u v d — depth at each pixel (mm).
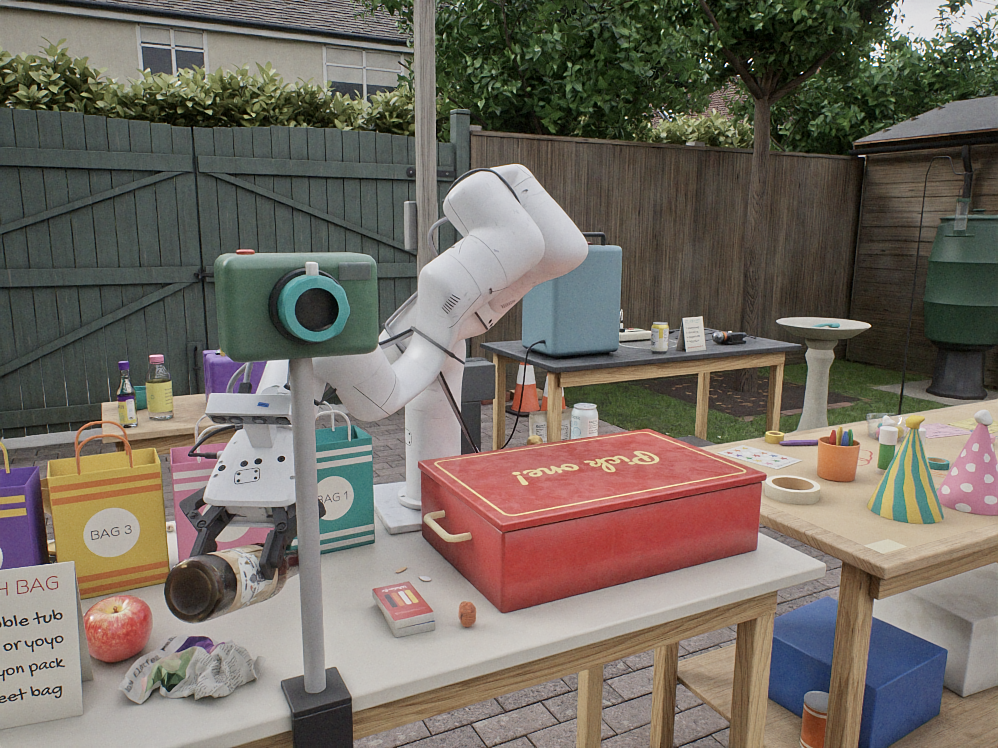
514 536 955
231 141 4388
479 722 1890
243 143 4419
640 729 1867
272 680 825
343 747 792
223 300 667
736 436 4385
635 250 5761
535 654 902
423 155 2325
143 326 4349
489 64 8942
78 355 4224
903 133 6323
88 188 4105
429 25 2263
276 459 823
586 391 5566
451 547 1099
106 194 4129
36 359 4136
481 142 5037
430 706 896
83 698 792
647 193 5721
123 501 1000
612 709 1945
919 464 1341
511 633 924
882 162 6465
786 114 10857
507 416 4894
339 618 956
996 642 1679
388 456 4035
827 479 1551
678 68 9069
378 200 4841
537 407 4993
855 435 1886
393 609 930
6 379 4088
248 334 672
